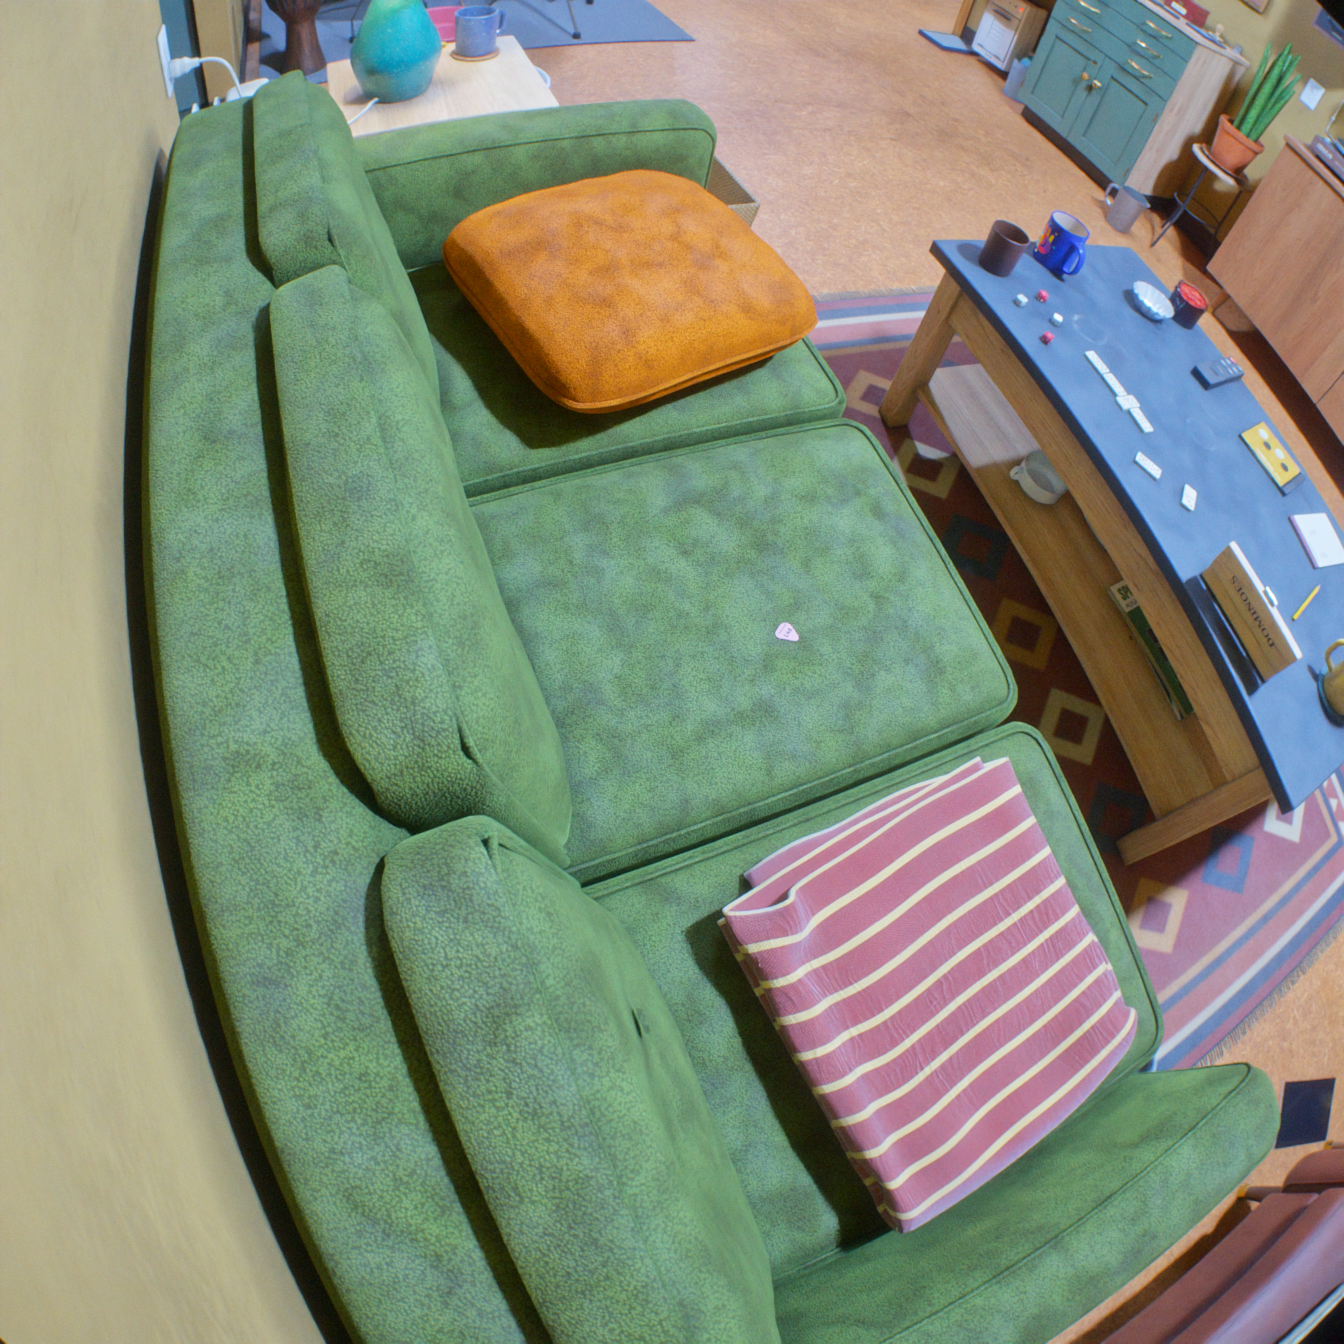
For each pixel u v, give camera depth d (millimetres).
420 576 492
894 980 753
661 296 949
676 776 859
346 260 657
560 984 409
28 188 364
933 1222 685
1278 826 1392
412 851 427
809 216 2007
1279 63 1471
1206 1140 567
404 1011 403
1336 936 1297
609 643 903
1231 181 1927
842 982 746
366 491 494
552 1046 376
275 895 417
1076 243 1237
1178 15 1813
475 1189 365
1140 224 2422
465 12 1190
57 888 304
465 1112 363
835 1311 555
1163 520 1070
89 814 370
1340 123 1549
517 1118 360
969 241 1308
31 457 378
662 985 767
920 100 2548
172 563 494
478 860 415
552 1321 318
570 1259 331
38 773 320
